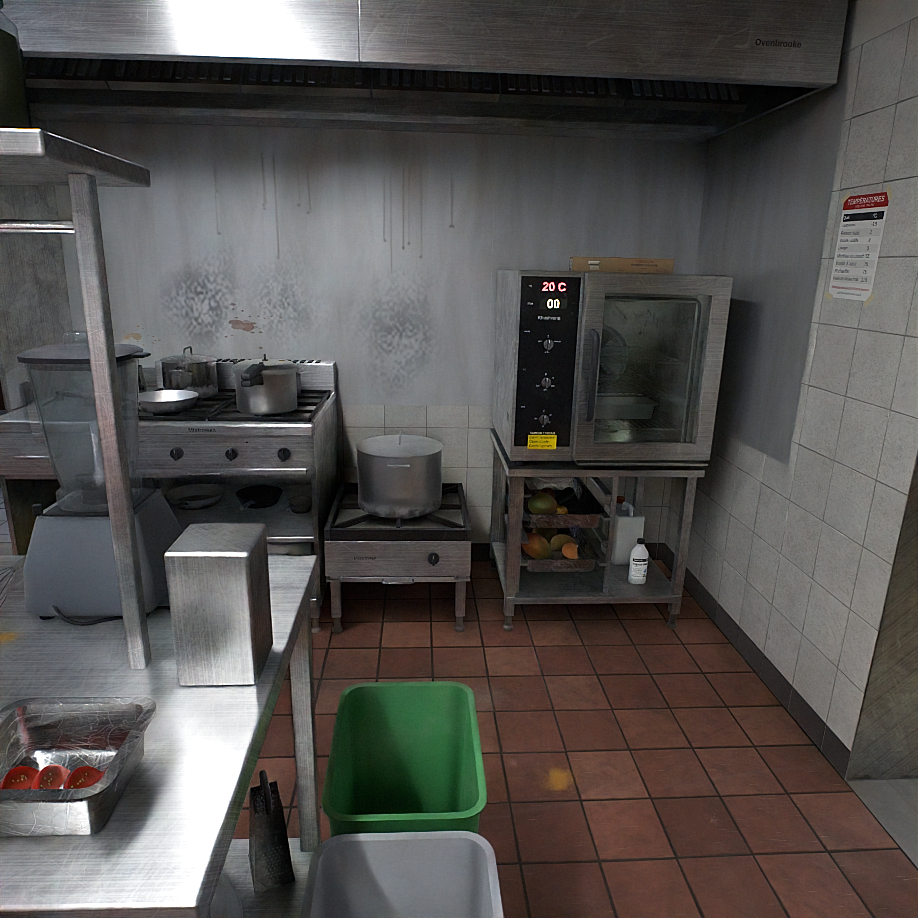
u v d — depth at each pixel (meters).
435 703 1.451
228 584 0.881
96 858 0.650
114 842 0.669
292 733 2.174
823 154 2.140
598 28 1.936
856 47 1.975
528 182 2.994
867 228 1.930
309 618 1.341
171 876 0.633
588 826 1.835
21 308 2.652
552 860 1.724
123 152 2.867
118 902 0.605
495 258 3.077
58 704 0.775
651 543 3.520
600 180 3.009
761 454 2.532
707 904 1.608
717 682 2.496
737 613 2.713
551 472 2.607
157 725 0.842
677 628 2.872
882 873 1.699
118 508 0.889
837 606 2.064
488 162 2.962
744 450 2.664
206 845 0.669
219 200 2.942
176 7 1.860
